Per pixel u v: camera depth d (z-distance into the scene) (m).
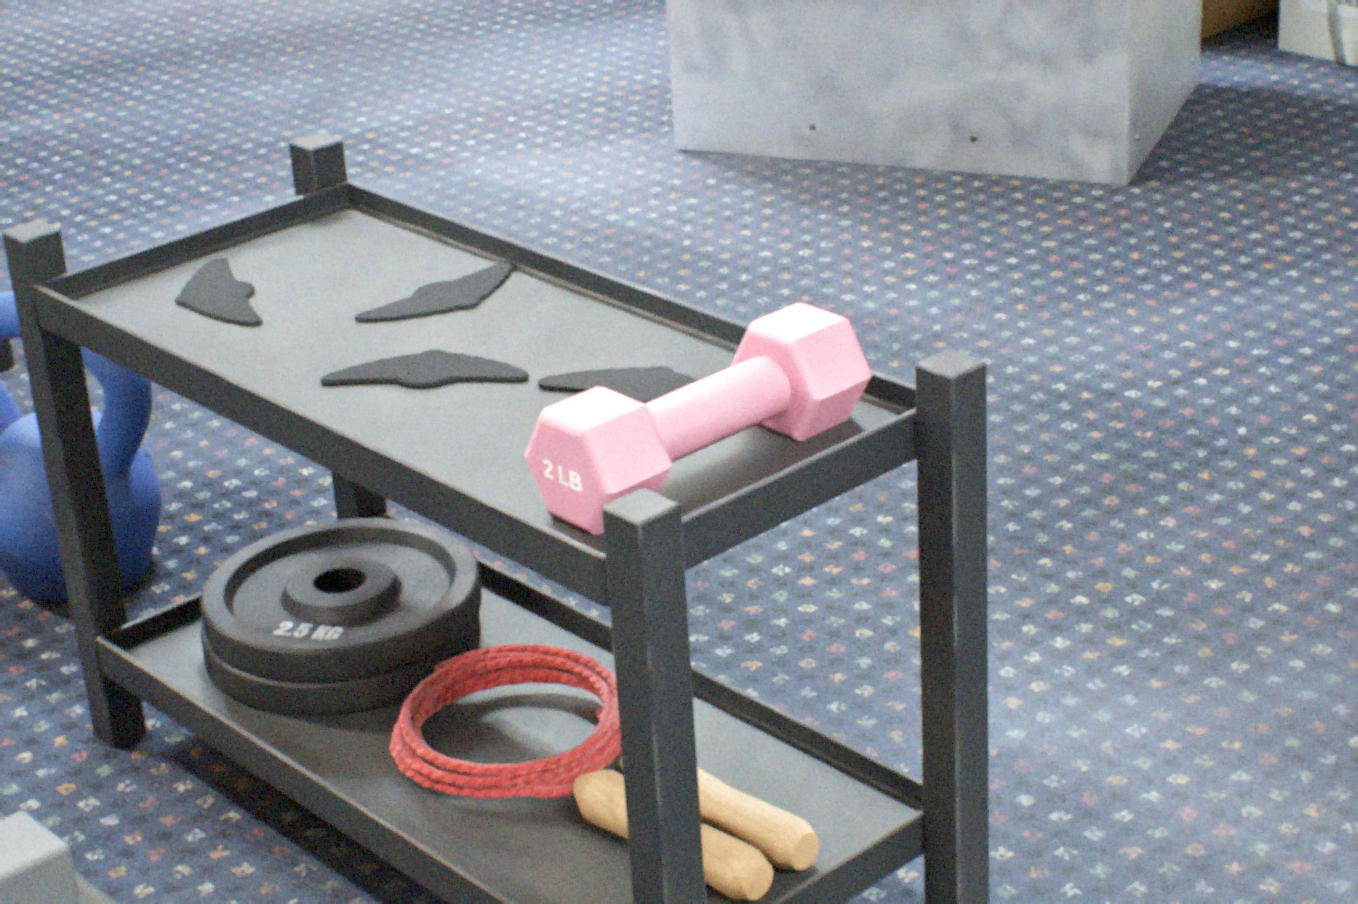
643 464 1.141
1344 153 2.401
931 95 2.391
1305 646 1.598
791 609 1.678
